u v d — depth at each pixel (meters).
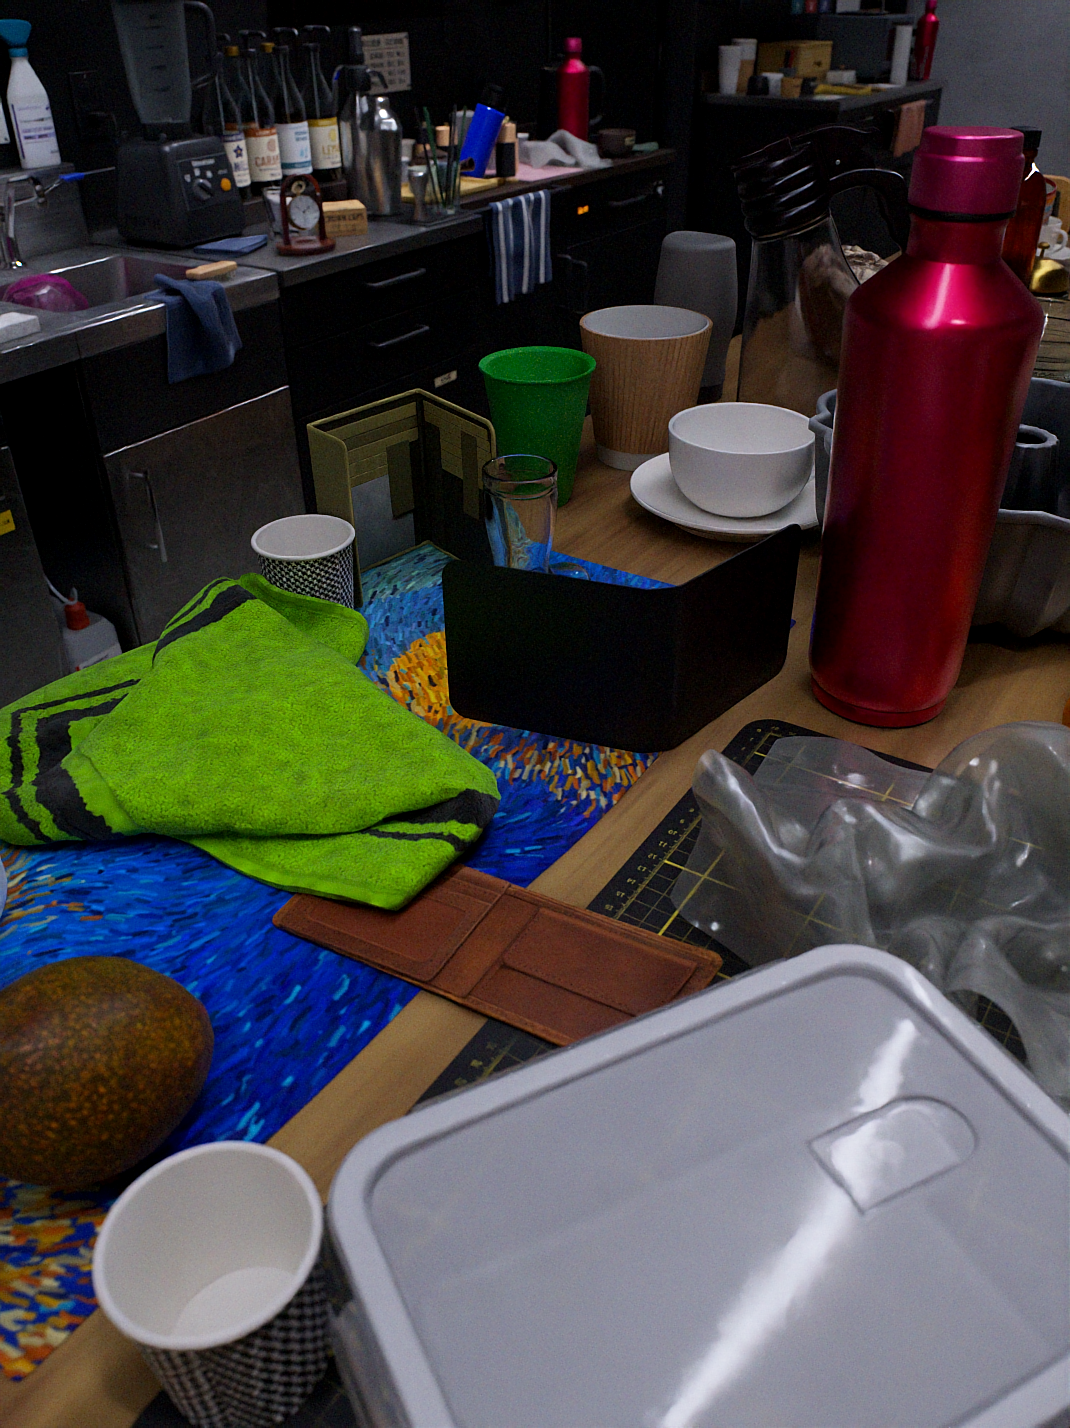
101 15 2.163
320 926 0.484
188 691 0.585
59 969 0.372
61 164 2.136
